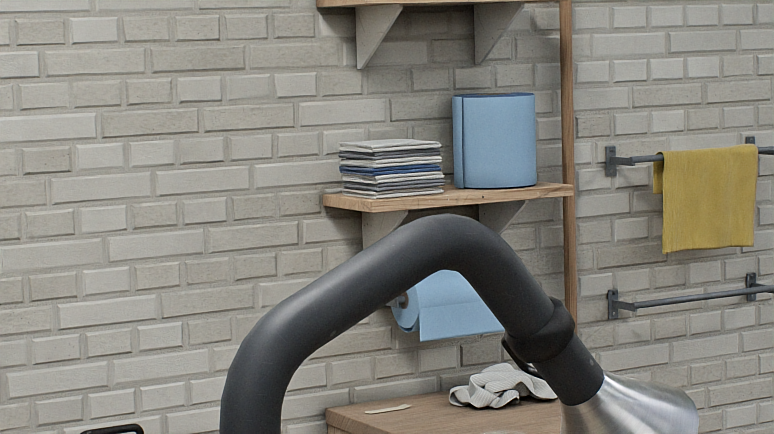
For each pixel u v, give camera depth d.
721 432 4.258
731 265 4.229
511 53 3.866
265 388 1.532
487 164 3.642
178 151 3.486
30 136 3.328
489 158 3.640
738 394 4.271
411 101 3.743
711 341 4.218
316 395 3.683
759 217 4.262
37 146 3.339
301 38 3.603
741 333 4.265
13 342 3.344
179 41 3.468
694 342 4.192
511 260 1.716
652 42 4.057
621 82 4.023
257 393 1.529
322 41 3.628
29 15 3.312
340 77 3.653
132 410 3.476
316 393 3.685
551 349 1.755
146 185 3.455
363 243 3.706
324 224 3.660
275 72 3.579
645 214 4.089
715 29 4.151
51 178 3.358
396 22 3.710
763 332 4.298
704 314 4.198
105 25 3.385
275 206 3.603
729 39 4.170
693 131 4.141
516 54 3.871
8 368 3.345
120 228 3.433
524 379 3.653
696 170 4.020
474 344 3.874
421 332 3.617
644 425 1.813
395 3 3.453
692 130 4.139
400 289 1.629
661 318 4.136
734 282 4.242
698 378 4.205
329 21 3.630
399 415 3.586
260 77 3.561
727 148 4.074
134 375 3.474
